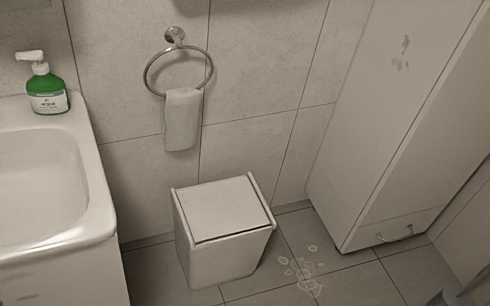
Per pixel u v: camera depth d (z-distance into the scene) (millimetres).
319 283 1821
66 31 1056
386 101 1328
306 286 1808
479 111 1277
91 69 1158
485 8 963
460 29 1032
